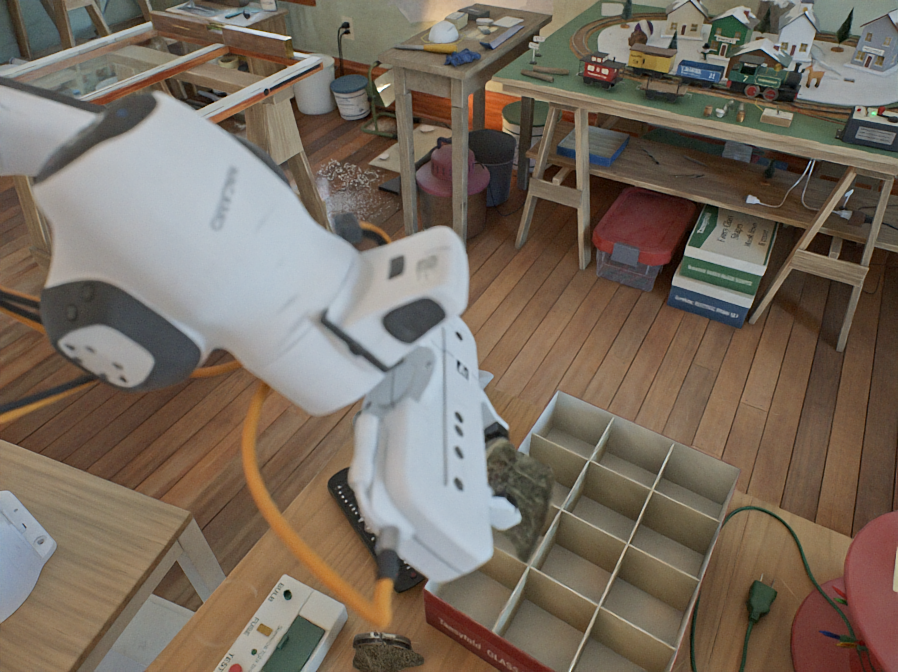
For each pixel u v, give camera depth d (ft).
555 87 6.152
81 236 0.933
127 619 2.802
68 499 3.112
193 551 3.149
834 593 2.324
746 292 6.665
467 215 7.916
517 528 1.402
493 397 3.089
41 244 6.889
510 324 6.993
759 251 6.580
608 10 7.979
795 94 5.606
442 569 1.084
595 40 7.162
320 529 2.568
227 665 2.087
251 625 2.182
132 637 4.056
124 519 3.027
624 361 6.547
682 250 8.007
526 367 6.497
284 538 0.967
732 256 6.519
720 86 6.023
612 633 2.124
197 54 6.695
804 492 5.364
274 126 6.451
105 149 0.867
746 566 2.432
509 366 6.532
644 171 7.076
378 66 11.034
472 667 2.172
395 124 10.860
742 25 6.341
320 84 10.840
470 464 1.209
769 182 6.825
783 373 6.398
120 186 0.874
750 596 2.286
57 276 1.084
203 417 6.045
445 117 10.866
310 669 2.112
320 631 2.164
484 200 8.023
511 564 2.235
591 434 2.815
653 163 7.213
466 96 6.684
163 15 7.051
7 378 6.455
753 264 6.430
